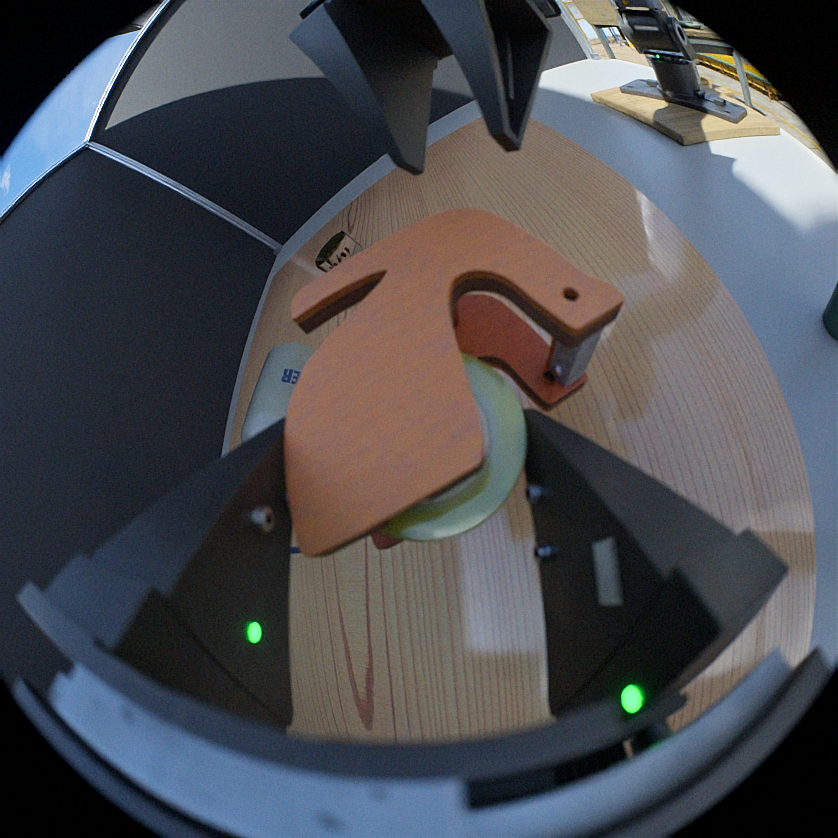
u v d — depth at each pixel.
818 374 0.063
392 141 0.082
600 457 0.067
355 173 0.643
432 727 0.149
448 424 0.076
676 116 0.127
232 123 0.419
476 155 0.336
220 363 0.603
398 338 0.088
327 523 0.075
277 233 0.783
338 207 0.616
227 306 0.647
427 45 0.068
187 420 0.509
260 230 0.759
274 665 0.057
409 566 0.212
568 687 0.051
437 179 0.372
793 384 0.079
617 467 0.062
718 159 0.110
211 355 0.587
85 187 0.271
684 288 0.139
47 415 0.253
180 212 0.545
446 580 0.191
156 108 0.268
